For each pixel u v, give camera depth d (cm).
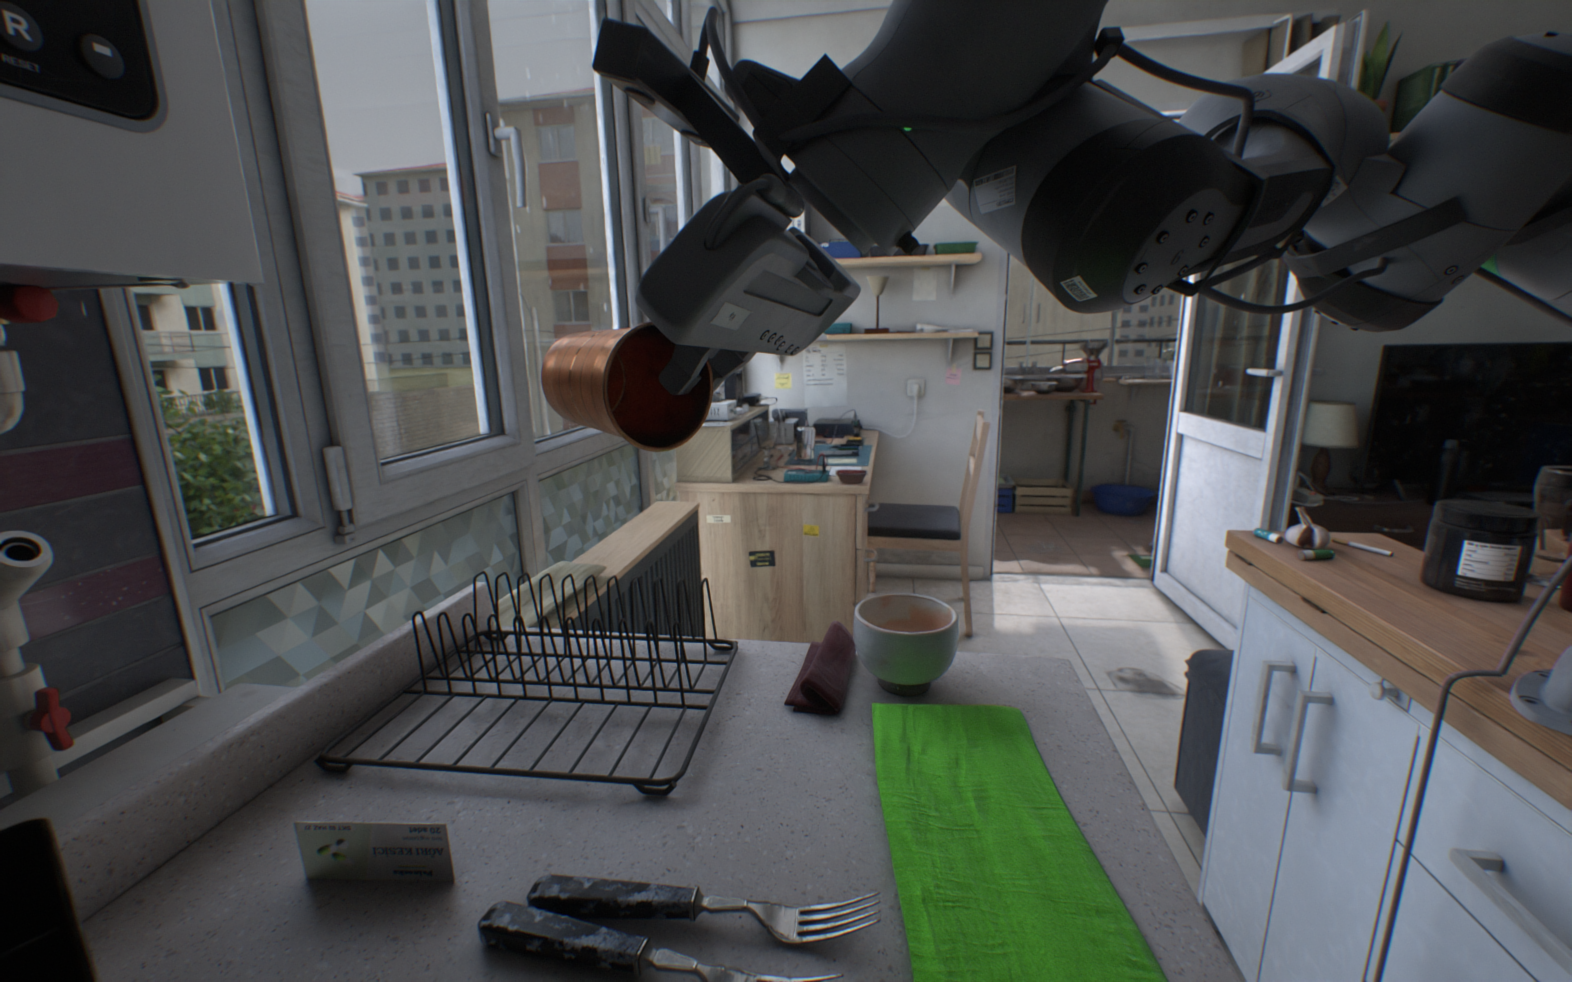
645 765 47.5
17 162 32.1
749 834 40.7
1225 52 262.1
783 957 32.6
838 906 34.5
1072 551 365.9
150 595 65.3
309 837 37.4
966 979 30.6
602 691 53.9
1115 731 201.4
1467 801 72.4
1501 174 46.7
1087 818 41.5
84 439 59.8
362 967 32.6
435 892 36.9
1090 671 237.0
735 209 29.9
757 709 54.4
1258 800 113.1
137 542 64.0
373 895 36.8
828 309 47.0
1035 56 32.1
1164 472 306.9
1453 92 47.7
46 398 57.0
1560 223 50.6
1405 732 81.2
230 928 34.9
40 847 27.1
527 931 32.7
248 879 38.1
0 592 47.0
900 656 52.7
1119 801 42.9
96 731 58.6
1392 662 80.0
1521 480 262.8
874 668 54.6
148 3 37.6
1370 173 50.3
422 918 35.3
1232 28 249.8
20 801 49.3
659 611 160.4
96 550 60.8
